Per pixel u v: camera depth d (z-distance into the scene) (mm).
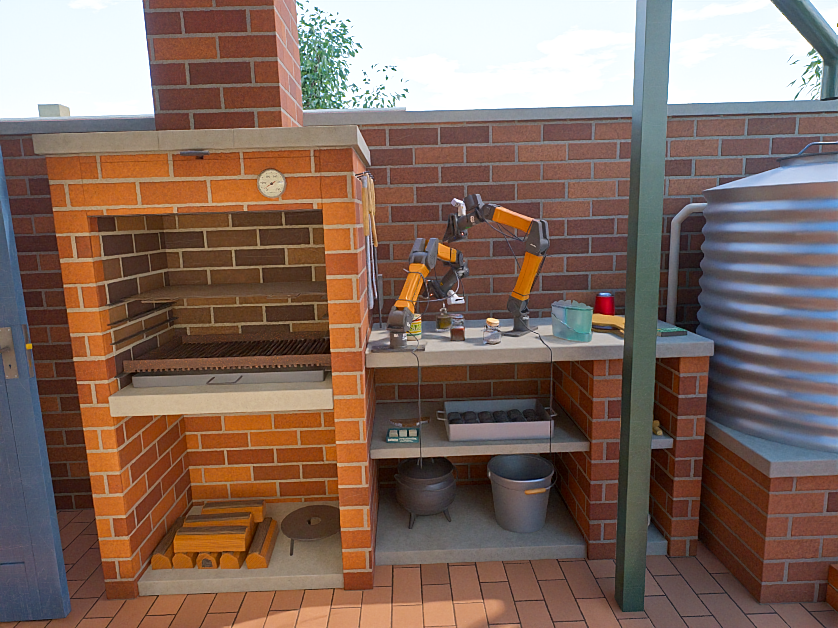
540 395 2701
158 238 2362
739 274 2031
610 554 2225
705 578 2101
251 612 1991
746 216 1990
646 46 1616
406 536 2334
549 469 2409
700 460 2163
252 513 2314
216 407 1939
